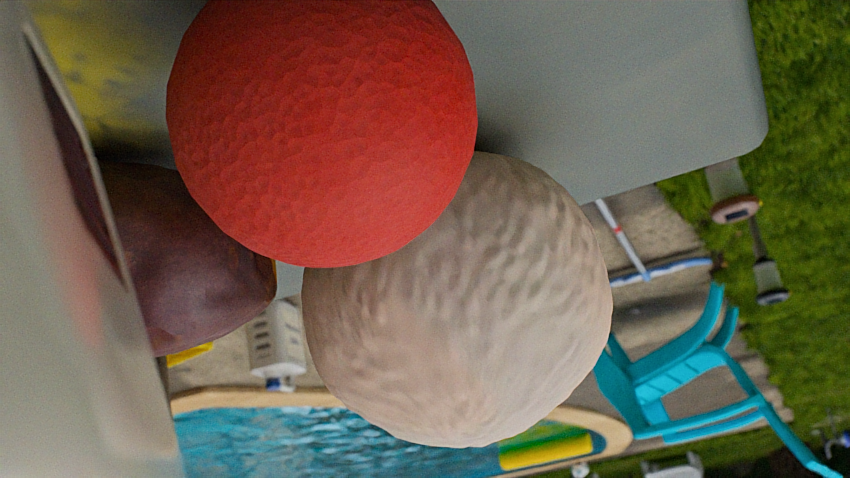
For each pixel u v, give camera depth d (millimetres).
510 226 267
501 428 283
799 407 9457
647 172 368
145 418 82
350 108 170
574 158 341
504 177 279
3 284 58
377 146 173
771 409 3670
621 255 3135
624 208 2673
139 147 273
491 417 275
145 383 90
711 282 3585
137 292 246
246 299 263
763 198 2772
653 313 4116
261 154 172
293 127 169
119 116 254
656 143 341
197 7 214
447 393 268
